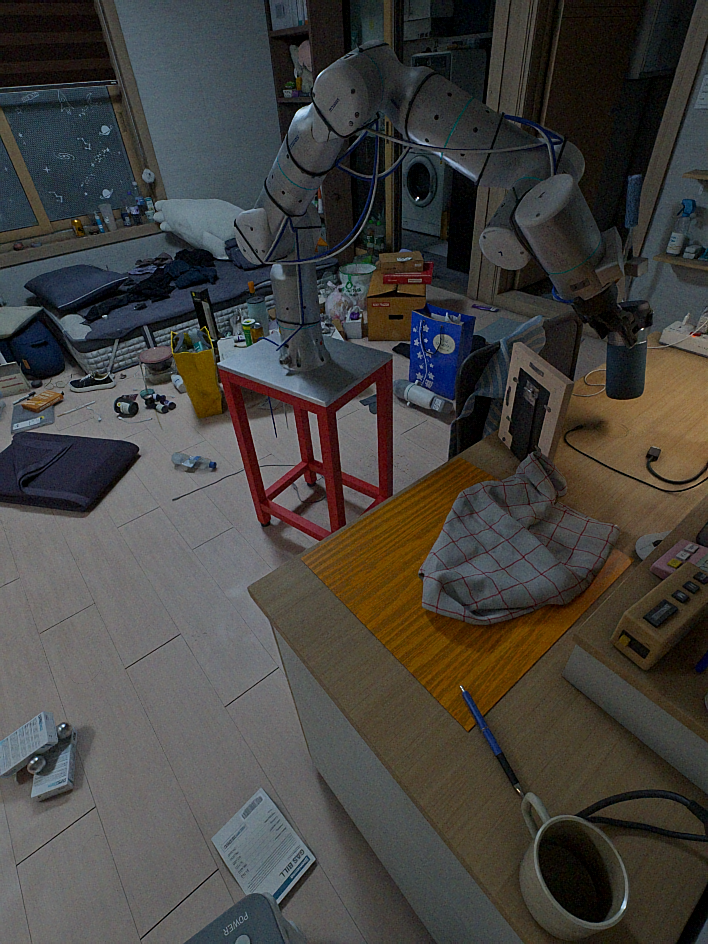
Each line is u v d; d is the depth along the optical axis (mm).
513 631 706
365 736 609
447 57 4074
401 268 3105
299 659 771
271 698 1387
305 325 1322
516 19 2573
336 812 1165
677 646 565
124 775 1254
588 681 613
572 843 489
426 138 866
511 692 639
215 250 3748
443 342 2388
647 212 2487
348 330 3169
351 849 1108
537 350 1137
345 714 642
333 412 1303
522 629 707
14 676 1486
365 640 710
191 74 3484
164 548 1859
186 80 3482
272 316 3361
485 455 1025
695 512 725
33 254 3391
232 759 1269
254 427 2463
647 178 2431
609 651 566
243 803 1191
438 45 4755
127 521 1986
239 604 1641
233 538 1878
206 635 1557
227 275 3534
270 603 769
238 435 1629
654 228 2512
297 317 1311
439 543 807
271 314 3390
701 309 2503
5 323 2895
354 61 813
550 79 2713
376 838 970
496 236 842
